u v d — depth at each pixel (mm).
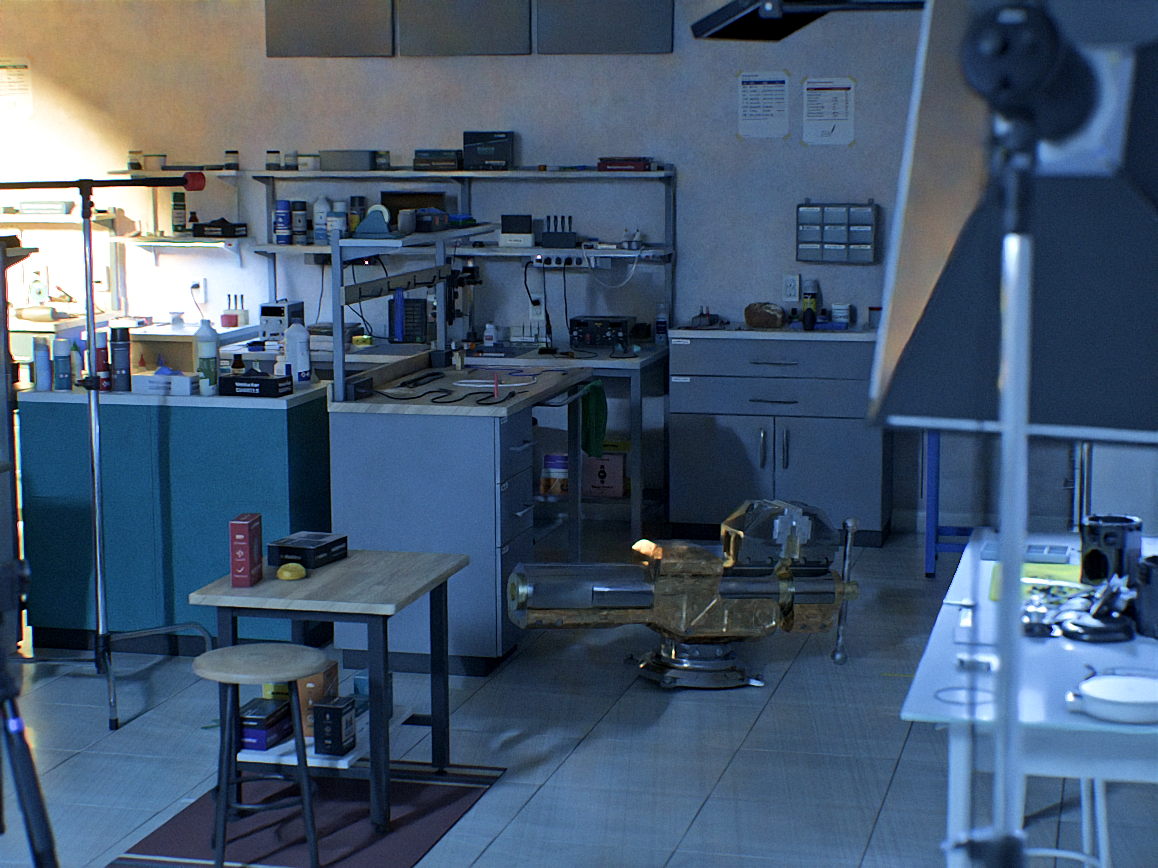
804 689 6930
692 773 6051
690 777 6015
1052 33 2224
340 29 9814
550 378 7692
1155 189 2381
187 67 10065
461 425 6986
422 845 5443
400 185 9894
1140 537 4820
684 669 6902
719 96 9488
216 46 10016
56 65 10221
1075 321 2535
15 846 5470
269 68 9969
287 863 5317
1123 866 5287
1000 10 2256
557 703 6779
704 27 4668
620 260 9695
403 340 9694
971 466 9444
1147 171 2379
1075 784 5933
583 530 9613
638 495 9072
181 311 9800
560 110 9667
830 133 9393
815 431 9138
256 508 7225
